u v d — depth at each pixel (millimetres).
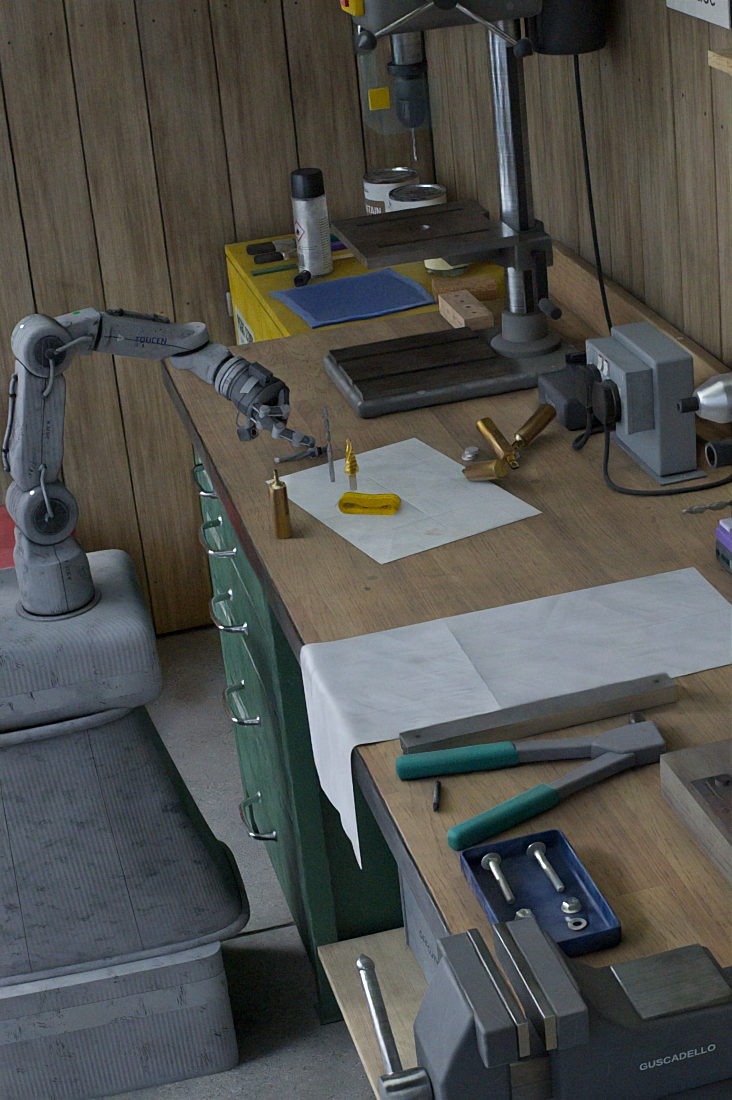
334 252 3820
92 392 4014
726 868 1735
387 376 2931
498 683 2113
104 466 4084
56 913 2790
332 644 2230
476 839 1828
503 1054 1373
